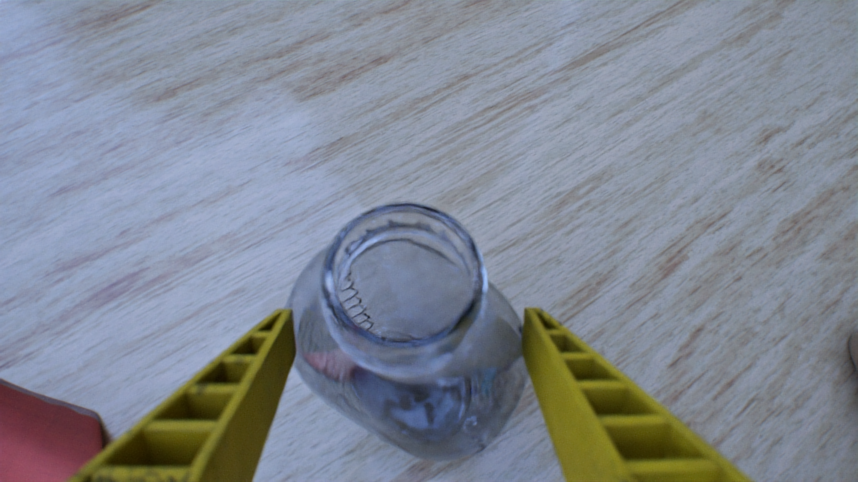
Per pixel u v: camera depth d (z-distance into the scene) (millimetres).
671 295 273
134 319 258
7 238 276
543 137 317
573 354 115
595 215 294
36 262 270
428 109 324
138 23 351
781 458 238
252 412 102
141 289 266
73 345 252
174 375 247
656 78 342
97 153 302
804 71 350
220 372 111
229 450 89
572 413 99
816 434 243
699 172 309
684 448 87
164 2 361
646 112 329
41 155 301
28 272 268
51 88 323
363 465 232
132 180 295
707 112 330
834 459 238
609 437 86
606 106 330
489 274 275
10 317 257
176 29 349
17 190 290
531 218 291
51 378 244
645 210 296
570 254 282
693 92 338
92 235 278
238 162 302
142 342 253
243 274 271
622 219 293
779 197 303
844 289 278
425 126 318
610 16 367
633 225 291
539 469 233
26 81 326
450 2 368
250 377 104
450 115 322
